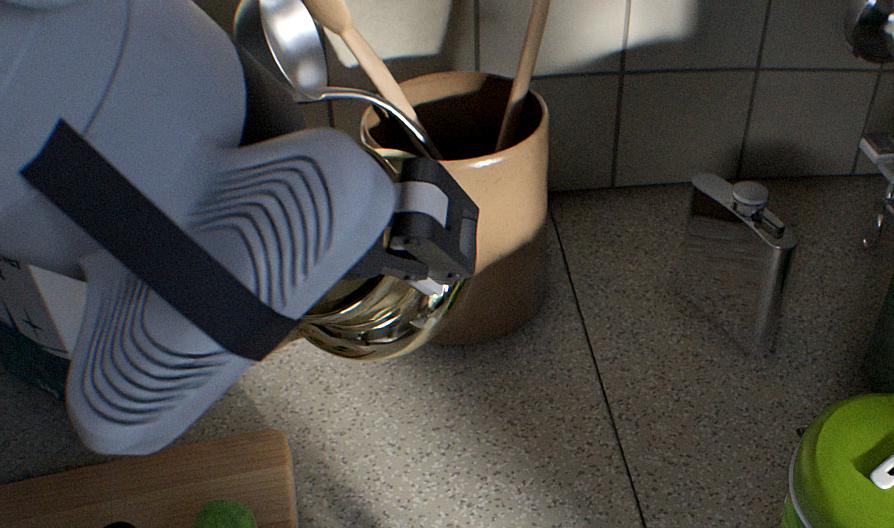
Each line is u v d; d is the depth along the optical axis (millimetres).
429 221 256
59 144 137
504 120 576
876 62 658
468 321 606
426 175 253
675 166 759
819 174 810
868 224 738
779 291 608
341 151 176
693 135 739
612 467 577
